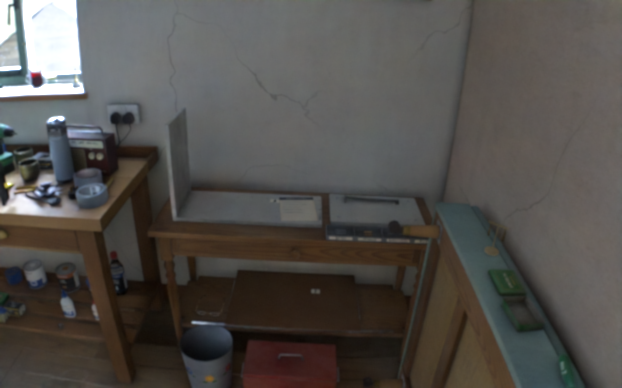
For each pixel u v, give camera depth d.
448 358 1.336
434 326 1.580
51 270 2.368
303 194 2.067
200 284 2.239
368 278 2.341
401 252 1.782
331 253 1.788
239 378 1.960
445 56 1.815
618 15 0.796
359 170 2.064
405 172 2.064
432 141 1.992
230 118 1.959
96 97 1.912
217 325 1.897
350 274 2.330
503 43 1.422
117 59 1.834
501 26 1.432
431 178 2.076
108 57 1.829
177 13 1.748
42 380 1.813
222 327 1.888
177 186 1.789
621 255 0.804
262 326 1.945
